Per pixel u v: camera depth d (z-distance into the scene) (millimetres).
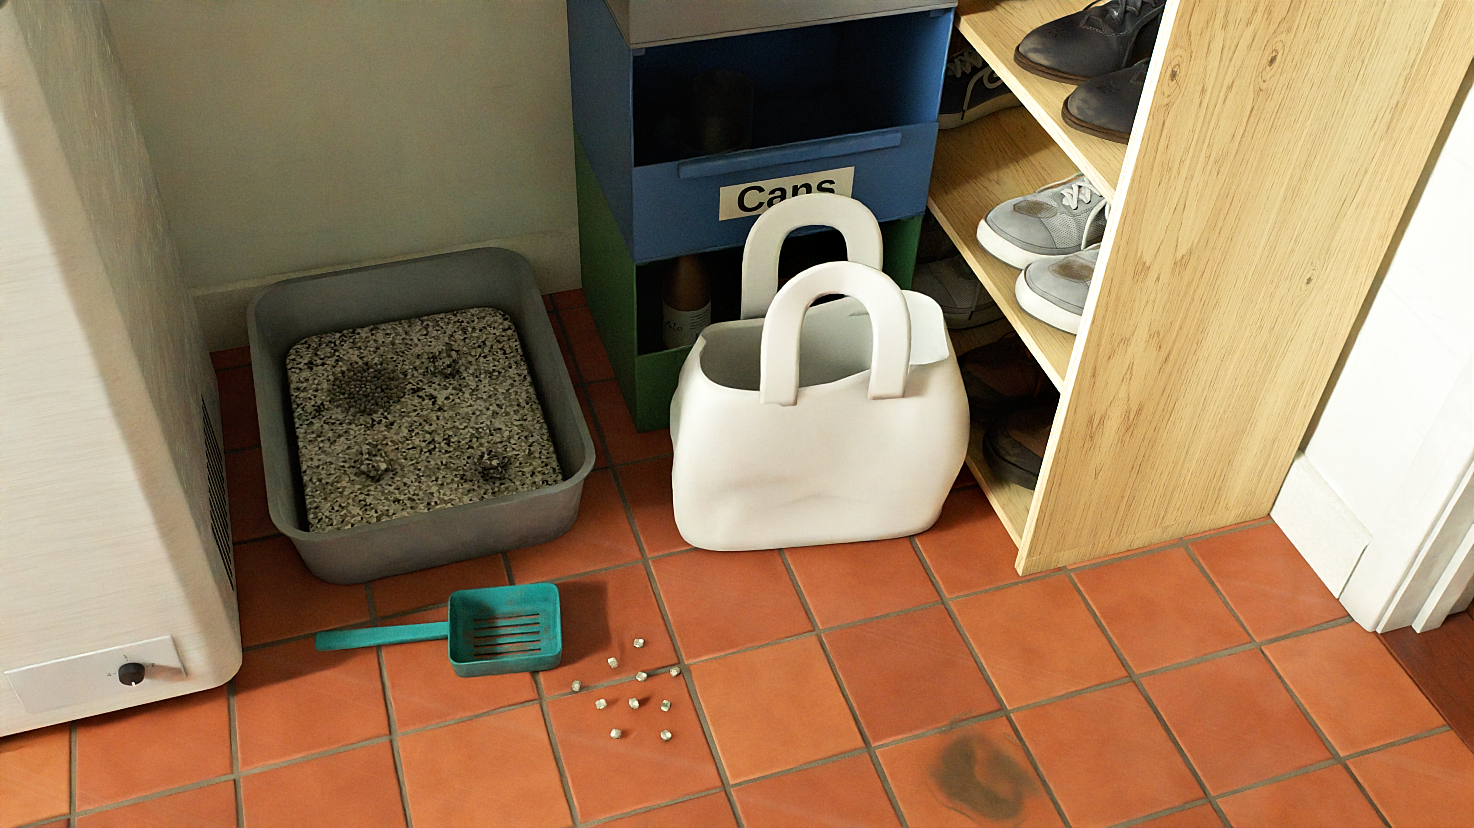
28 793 1378
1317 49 1202
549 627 1541
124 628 1325
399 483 1640
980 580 1617
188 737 1431
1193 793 1423
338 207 1780
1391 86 1262
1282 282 1404
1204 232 1316
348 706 1463
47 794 1378
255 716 1451
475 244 1880
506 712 1465
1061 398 1439
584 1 1560
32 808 1367
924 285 1843
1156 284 1345
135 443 1184
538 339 1775
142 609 1315
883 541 1654
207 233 1747
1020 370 1717
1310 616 1594
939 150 1745
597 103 1601
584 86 1657
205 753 1418
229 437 1741
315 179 1743
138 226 1322
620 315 1721
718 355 1576
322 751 1426
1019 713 1486
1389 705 1511
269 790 1390
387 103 1703
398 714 1459
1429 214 1383
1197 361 1448
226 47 1593
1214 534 1684
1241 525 1694
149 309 1284
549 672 1503
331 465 1657
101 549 1249
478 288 1877
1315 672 1538
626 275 1634
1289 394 1541
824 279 1396
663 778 1416
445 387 1761
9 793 1378
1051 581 1619
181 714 1450
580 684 1486
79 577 1263
